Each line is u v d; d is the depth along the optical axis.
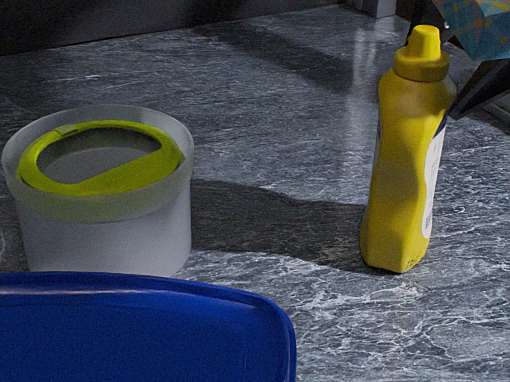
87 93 0.858
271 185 0.696
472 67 0.948
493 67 0.496
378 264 0.583
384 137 0.528
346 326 0.536
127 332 0.408
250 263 0.596
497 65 0.494
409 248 0.569
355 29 1.056
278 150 0.754
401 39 1.027
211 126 0.795
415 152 0.522
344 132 0.790
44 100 0.840
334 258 0.604
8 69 0.911
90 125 0.601
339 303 0.557
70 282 0.443
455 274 0.589
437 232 0.638
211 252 0.607
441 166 0.733
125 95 0.855
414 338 0.527
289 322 0.419
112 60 0.942
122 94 0.857
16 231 0.626
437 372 0.500
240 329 0.412
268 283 0.575
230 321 0.419
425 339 0.526
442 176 0.717
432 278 0.585
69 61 0.936
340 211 0.662
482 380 0.495
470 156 0.752
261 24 1.065
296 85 0.889
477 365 0.506
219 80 0.897
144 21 1.018
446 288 0.575
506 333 0.533
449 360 0.509
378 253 0.577
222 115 0.818
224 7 1.067
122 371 0.384
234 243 0.618
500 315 0.550
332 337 0.526
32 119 0.800
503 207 0.673
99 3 0.979
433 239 0.629
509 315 0.550
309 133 0.786
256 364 0.391
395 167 0.533
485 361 0.509
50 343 0.400
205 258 0.600
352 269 0.592
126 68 0.921
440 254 0.611
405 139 0.520
